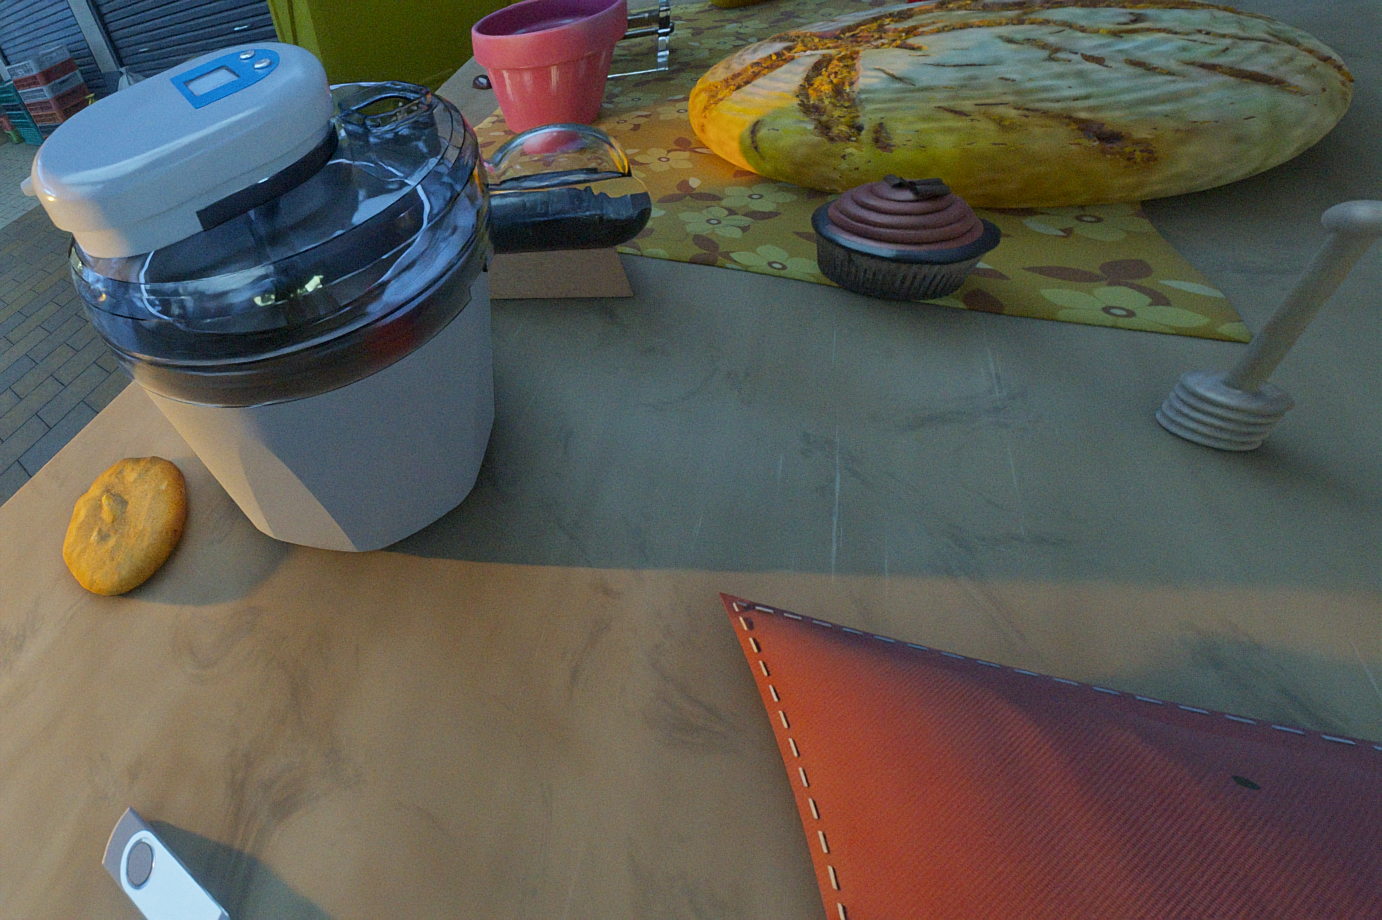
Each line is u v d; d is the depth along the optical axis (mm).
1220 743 136
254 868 197
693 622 212
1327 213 167
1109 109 283
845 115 353
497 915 171
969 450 228
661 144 487
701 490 249
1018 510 207
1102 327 249
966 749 145
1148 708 149
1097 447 215
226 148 204
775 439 257
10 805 239
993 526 206
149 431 405
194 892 191
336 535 264
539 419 306
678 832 172
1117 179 280
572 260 365
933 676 161
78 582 320
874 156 335
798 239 347
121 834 211
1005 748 143
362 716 223
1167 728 141
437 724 213
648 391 298
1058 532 199
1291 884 116
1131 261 267
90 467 395
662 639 211
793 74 394
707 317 324
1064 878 126
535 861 177
